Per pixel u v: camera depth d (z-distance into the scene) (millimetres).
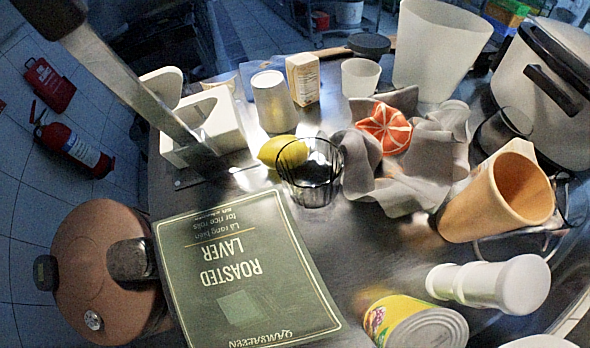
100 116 1080
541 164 289
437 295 202
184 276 238
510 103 304
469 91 399
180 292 226
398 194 218
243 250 255
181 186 324
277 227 271
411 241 257
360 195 250
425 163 270
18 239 351
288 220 280
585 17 1570
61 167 687
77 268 292
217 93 350
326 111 388
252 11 2838
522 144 208
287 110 338
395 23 2301
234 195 314
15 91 443
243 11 2889
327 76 443
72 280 275
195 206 308
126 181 1183
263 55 1991
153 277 289
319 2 1471
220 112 324
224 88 356
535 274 92
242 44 2181
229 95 347
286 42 2107
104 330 230
